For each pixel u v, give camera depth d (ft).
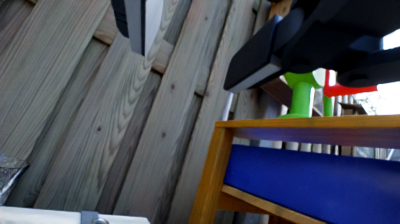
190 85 2.164
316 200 0.942
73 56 1.481
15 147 1.242
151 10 0.198
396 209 0.709
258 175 1.278
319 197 0.937
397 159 8.845
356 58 0.168
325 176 0.952
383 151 8.976
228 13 2.683
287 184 1.095
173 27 2.190
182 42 2.132
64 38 1.450
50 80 1.382
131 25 0.203
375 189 0.781
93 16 1.586
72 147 1.442
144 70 1.839
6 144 1.216
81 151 1.477
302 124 0.992
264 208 1.143
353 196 0.831
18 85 1.270
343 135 0.925
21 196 1.315
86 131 1.507
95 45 1.675
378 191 0.771
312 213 0.934
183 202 2.012
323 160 0.989
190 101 2.150
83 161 1.481
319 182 0.964
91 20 1.575
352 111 4.486
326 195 0.916
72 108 1.542
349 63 0.172
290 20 0.189
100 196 1.626
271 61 0.201
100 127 1.572
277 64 0.203
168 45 2.079
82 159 1.477
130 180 1.693
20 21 1.368
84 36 1.537
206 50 2.344
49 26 1.395
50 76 1.383
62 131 1.490
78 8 1.520
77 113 1.481
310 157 1.049
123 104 1.699
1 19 1.305
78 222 1.083
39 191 1.378
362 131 0.809
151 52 1.895
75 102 1.557
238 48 2.721
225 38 2.568
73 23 1.493
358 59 0.166
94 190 1.514
